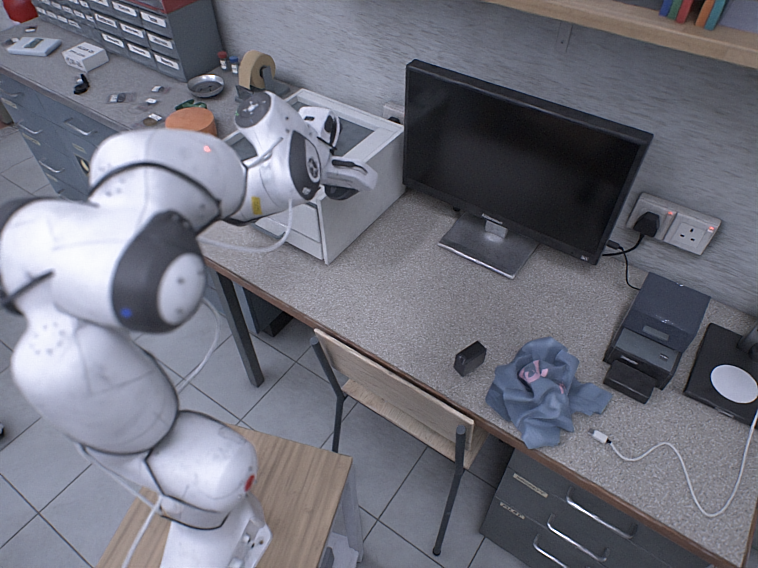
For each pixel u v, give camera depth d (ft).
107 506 5.599
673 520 3.111
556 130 3.520
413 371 3.786
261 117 2.634
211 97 5.307
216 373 6.658
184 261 1.601
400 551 5.294
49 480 5.785
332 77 5.089
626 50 3.445
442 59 4.272
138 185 1.690
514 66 3.956
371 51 4.629
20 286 1.615
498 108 3.668
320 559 3.161
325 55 4.965
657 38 2.576
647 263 4.365
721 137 3.444
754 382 3.637
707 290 4.202
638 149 3.282
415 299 4.222
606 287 4.291
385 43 4.492
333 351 3.974
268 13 5.047
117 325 1.625
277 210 2.833
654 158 3.784
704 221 3.771
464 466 4.349
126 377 1.749
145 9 5.115
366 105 5.063
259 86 5.110
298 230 4.339
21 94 6.131
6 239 1.602
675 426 3.498
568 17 2.750
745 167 3.474
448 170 4.291
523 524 4.429
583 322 4.062
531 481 3.879
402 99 4.765
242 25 5.353
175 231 1.623
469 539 5.363
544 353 3.737
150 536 3.212
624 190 3.511
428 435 4.520
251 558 3.100
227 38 5.607
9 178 9.277
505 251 4.505
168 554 2.896
